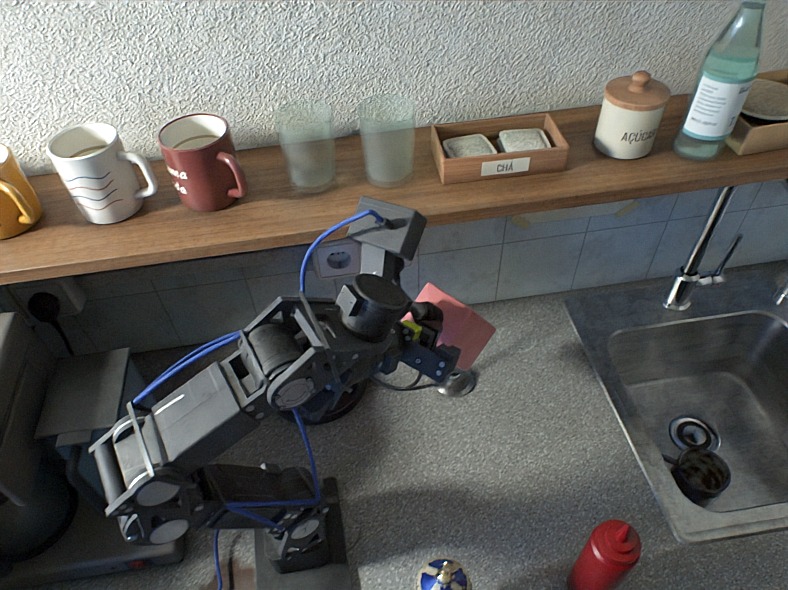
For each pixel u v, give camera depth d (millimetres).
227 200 731
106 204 705
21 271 684
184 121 720
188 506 571
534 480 897
